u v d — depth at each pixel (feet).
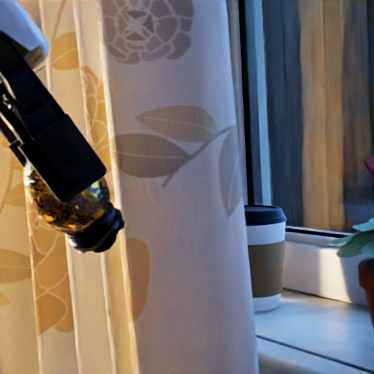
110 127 1.382
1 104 1.152
